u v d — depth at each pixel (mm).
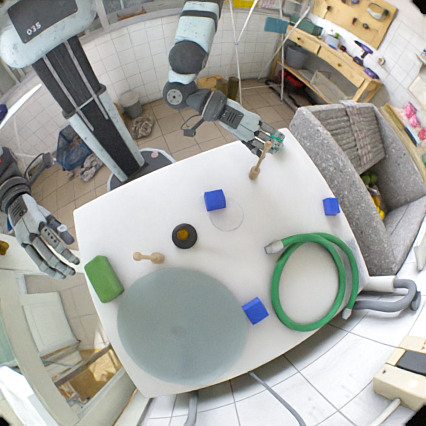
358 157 485
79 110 463
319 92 1285
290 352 293
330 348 225
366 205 325
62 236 164
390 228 454
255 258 294
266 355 233
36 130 1070
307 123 419
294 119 462
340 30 702
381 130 507
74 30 156
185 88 247
